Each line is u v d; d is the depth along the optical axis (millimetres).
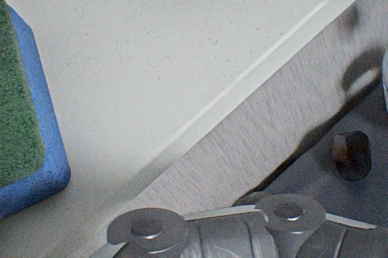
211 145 646
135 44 323
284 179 740
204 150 644
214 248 193
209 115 303
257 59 301
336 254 192
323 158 736
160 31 322
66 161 302
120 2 336
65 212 297
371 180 712
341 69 714
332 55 681
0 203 292
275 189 738
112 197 296
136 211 205
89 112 315
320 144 744
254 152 712
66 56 332
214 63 306
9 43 303
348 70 726
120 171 298
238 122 650
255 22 309
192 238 194
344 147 664
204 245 194
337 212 708
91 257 186
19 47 312
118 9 334
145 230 195
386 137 726
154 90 309
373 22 691
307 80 682
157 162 301
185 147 308
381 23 703
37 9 350
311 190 726
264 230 197
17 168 275
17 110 287
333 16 315
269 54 302
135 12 331
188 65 310
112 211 304
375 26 699
